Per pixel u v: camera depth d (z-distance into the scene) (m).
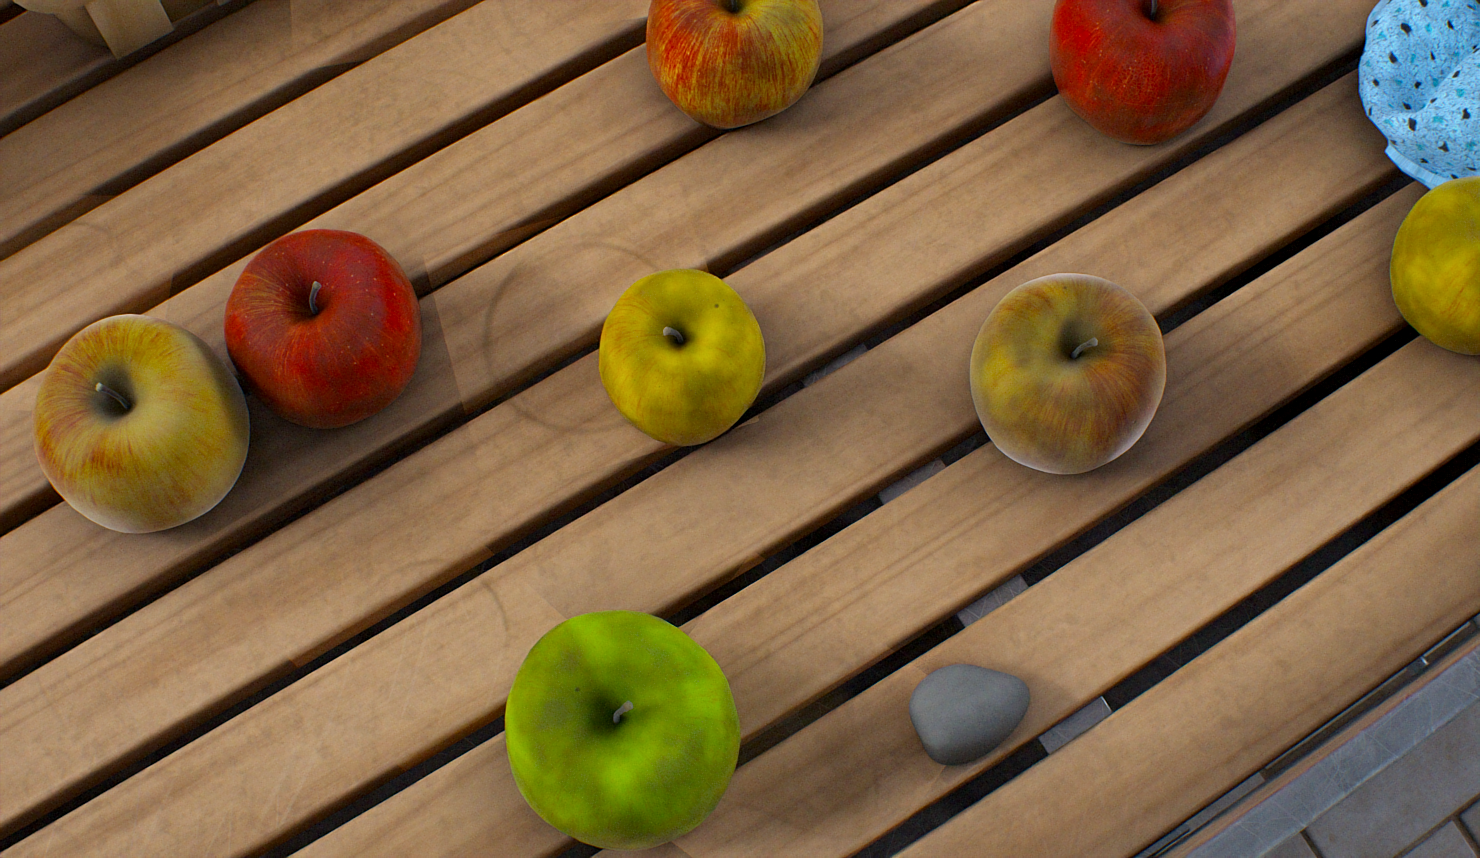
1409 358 0.660
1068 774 0.605
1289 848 1.422
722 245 0.677
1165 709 0.613
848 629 0.624
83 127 0.699
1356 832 1.426
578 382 0.658
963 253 0.676
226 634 0.624
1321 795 0.517
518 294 0.671
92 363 0.596
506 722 0.568
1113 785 0.603
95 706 0.615
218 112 0.701
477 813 0.601
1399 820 1.429
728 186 0.687
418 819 0.601
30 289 0.673
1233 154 0.691
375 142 0.695
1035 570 0.770
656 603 0.628
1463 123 0.650
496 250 0.691
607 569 0.632
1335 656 0.619
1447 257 0.619
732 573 0.638
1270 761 0.607
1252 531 0.636
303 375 0.603
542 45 0.710
